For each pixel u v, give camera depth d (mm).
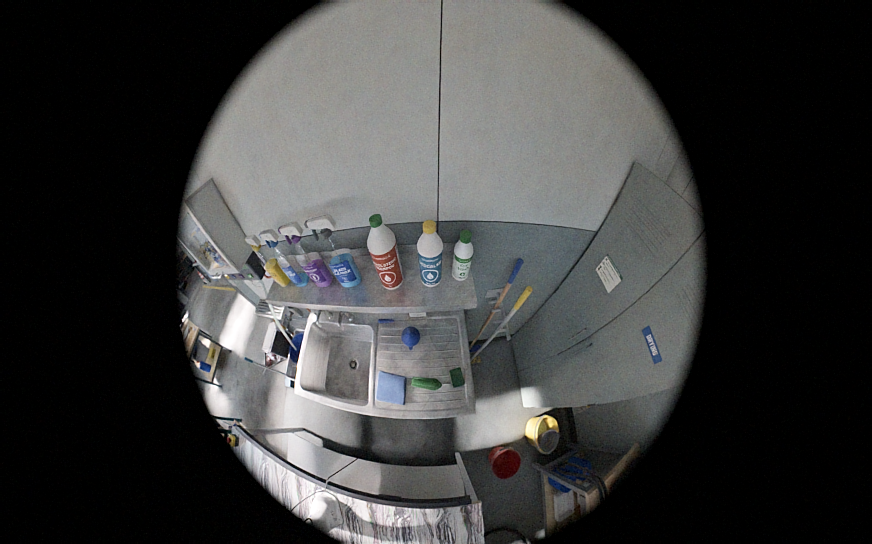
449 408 662
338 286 533
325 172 362
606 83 146
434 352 852
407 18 117
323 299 494
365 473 664
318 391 731
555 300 1001
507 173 429
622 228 431
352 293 519
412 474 723
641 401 344
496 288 895
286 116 202
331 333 1036
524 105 274
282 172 310
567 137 316
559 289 960
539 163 395
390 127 316
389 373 738
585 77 163
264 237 328
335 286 532
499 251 678
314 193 400
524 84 231
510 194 482
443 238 606
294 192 374
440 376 768
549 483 522
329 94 211
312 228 348
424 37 157
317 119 247
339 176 384
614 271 497
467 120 318
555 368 903
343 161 355
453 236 603
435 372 783
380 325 932
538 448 792
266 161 261
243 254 403
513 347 1648
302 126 243
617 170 348
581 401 571
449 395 706
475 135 348
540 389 1032
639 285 346
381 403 655
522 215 545
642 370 256
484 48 176
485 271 771
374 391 689
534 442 842
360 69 190
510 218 554
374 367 769
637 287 357
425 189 460
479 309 1072
